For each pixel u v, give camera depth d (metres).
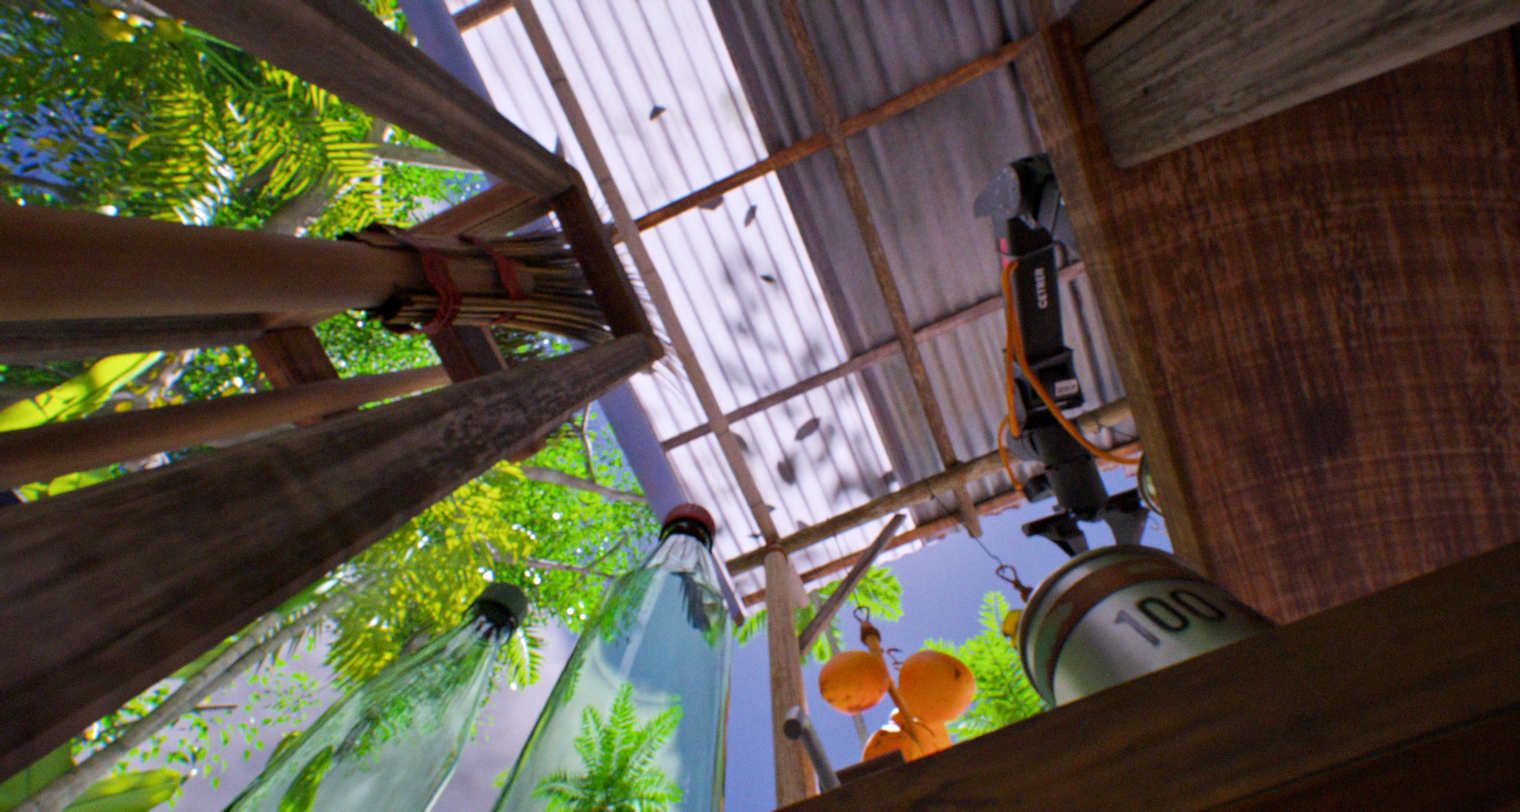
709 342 1.801
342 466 0.092
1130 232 0.249
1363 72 0.144
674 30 1.563
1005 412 1.908
